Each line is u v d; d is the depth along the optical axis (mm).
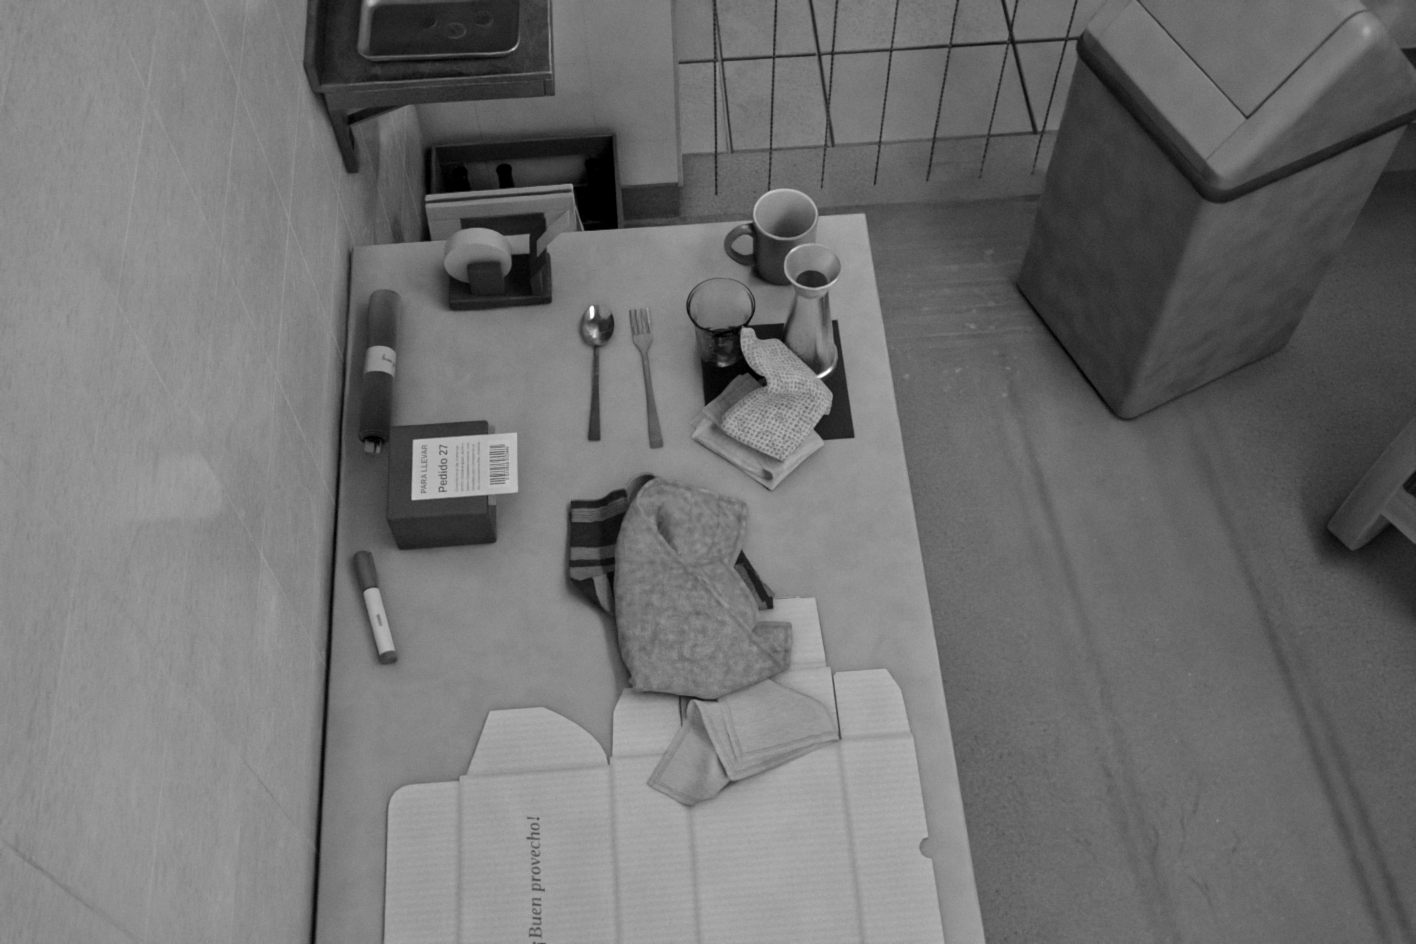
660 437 1803
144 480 1128
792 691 1623
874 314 1895
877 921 1515
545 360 1862
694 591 1648
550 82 1821
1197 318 2476
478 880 1537
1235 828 2332
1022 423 2704
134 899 1048
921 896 1527
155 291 1183
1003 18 3210
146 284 1163
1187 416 2710
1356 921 2260
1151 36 2222
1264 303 2559
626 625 1648
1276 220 2322
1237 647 2484
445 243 1856
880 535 1738
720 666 1626
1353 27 2029
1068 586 2541
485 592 1704
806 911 1520
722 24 3204
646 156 2791
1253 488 2635
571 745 1609
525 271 1907
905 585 1706
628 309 1901
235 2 1485
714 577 1675
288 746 1486
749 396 1756
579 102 2660
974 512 2613
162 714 1131
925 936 1507
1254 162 2137
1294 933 2252
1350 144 2220
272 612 1462
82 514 1003
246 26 1521
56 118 1007
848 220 1972
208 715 1241
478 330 1886
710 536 1714
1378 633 2496
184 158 1283
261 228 1523
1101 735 2409
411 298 1911
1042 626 2505
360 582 1696
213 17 1403
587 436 1807
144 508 1123
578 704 1636
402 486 1687
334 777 1596
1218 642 2489
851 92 3104
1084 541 2584
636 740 1612
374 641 1674
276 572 1487
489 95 1831
